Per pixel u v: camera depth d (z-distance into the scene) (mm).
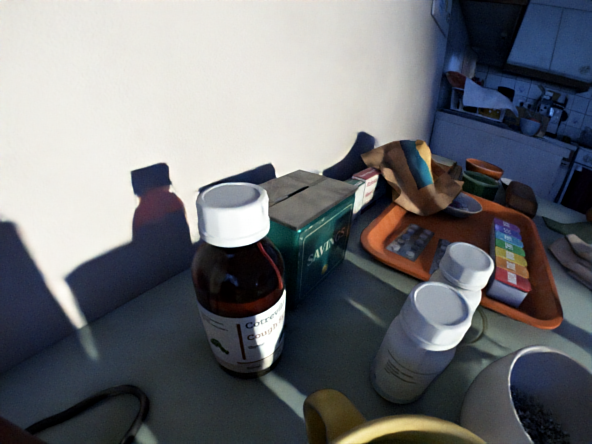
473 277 157
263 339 146
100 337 174
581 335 187
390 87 532
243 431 133
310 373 175
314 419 106
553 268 293
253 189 131
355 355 190
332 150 425
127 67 148
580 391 100
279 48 255
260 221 121
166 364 167
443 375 170
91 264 176
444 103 1158
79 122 137
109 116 153
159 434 122
